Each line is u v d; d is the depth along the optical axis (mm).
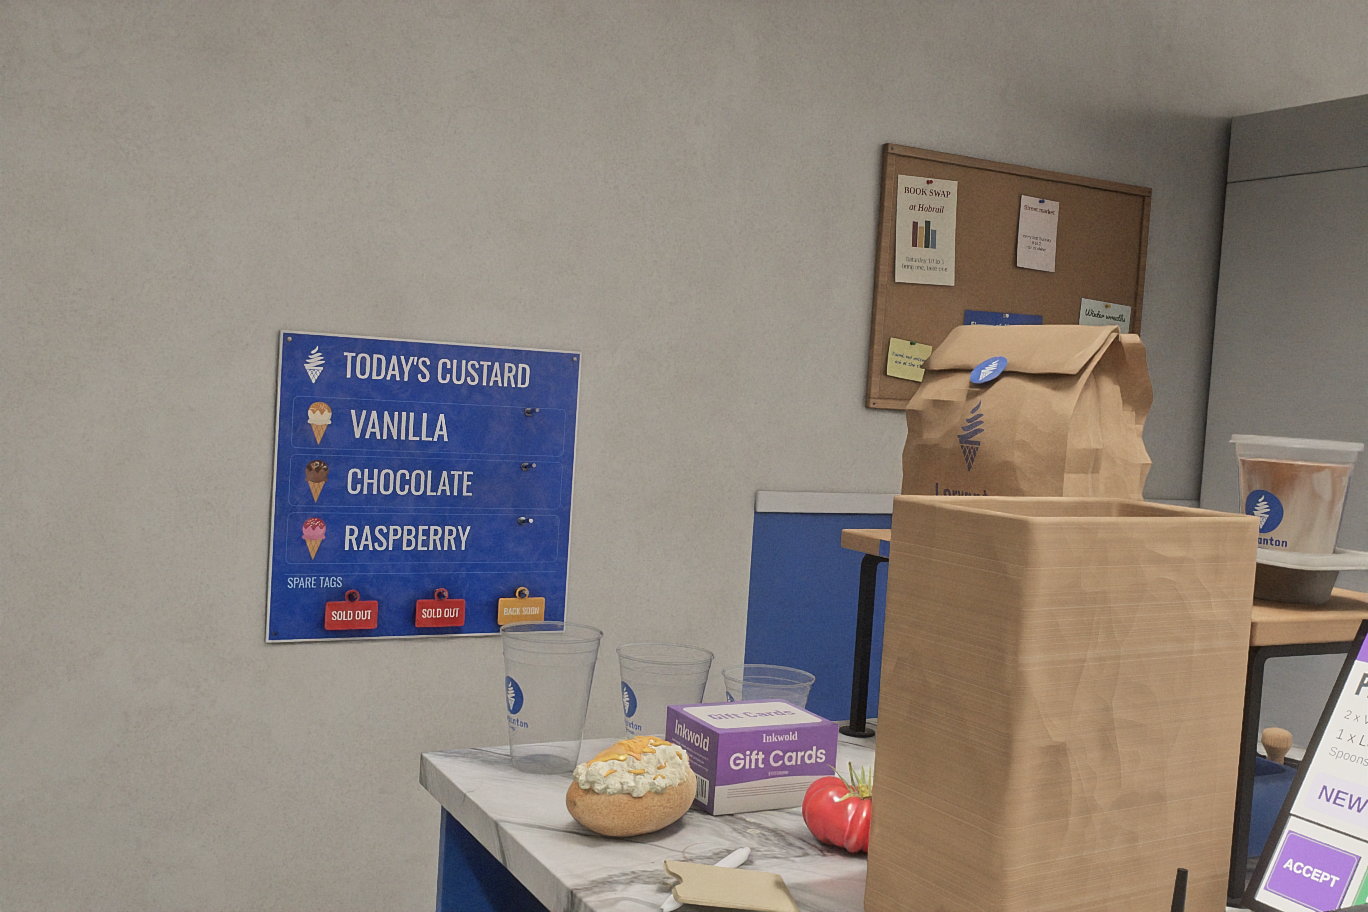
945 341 1436
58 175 1979
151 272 2049
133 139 2022
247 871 2186
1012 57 2791
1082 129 2895
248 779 2175
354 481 2210
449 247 2263
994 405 1309
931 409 1382
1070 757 849
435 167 2241
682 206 2461
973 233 2765
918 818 889
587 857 1010
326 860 2245
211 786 2149
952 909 860
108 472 2042
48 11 1956
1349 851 875
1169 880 911
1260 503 1070
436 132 2237
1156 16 2969
